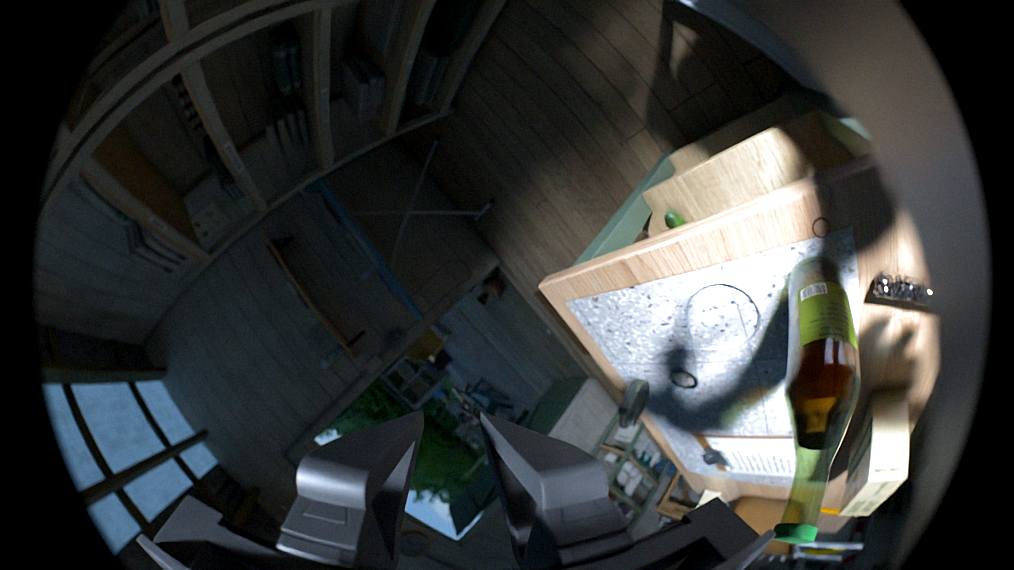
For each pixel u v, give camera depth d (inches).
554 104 43.59
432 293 78.20
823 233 5.74
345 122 54.95
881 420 3.79
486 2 30.13
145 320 27.59
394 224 76.24
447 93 50.07
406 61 32.20
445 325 199.76
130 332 22.33
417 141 76.61
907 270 2.77
